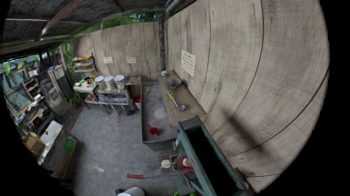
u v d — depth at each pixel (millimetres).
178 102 695
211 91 496
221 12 329
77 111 1074
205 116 529
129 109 1815
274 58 91
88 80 1426
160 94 1402
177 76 1192
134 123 1393
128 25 1552
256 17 139
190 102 676
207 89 545
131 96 1997
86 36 1320
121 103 1425
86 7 654
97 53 1534
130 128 1233
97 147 473
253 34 178
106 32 1462
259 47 158
